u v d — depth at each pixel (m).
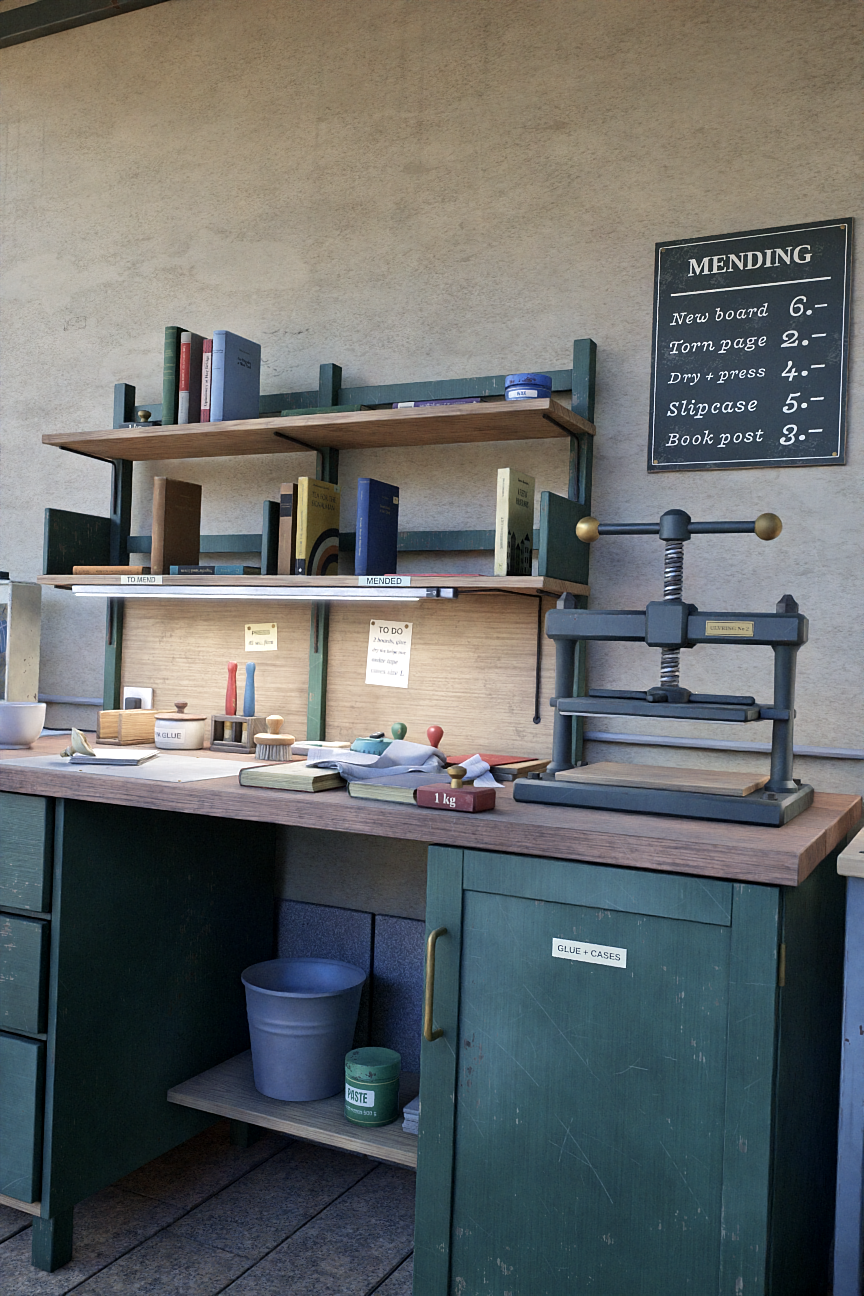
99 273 2.793
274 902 2.503
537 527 2.262
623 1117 1.439
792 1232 1.515
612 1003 1.448
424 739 2.311
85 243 2.815
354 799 1.668
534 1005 1.495
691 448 2.114
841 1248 1.344
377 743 1.952
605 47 2.215
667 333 2.138
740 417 2.075
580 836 1.456
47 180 2.877
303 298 2.522
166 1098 2.165
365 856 2.426
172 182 2.694
